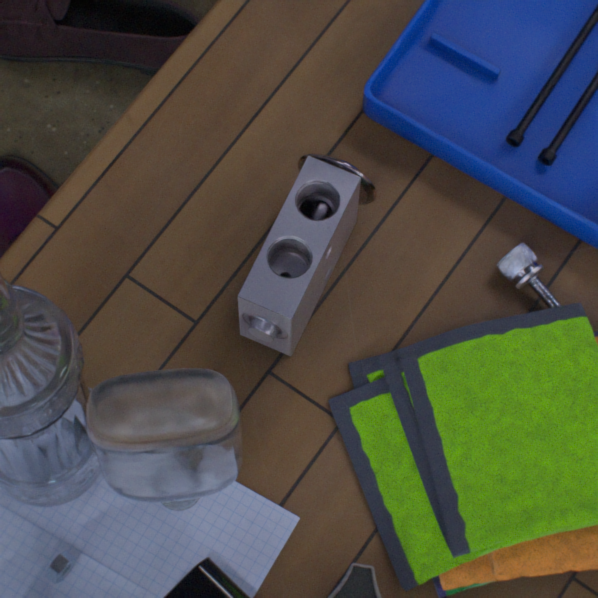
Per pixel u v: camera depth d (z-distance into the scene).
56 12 1.789
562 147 0.824
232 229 0.809
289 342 0.768
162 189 0.817
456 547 0.725
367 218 0.812
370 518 0.757
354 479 0.764
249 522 0.755
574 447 0.742
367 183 0.777
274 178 0.820
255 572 0.746
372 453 0.763
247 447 0.769
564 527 0.730
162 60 1.818
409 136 0.820
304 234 0.754
